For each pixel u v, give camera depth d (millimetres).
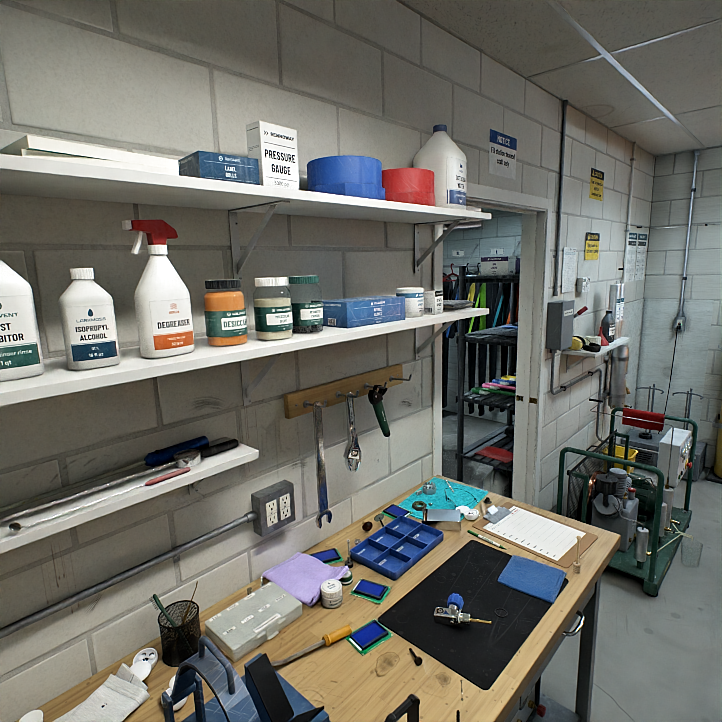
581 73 2122
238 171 960
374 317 1293
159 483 952
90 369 800
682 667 2079
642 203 3805
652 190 3993
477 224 5209
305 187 1311
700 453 3742
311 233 1344
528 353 2642
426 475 1918
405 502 1727
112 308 814
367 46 1422
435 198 1507
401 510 1653
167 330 880
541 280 2538
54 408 922
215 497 1209
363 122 1445
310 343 1064
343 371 1500
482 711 919
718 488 3666
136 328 1019
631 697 1944
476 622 1141
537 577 1288
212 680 713
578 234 2856
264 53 1171
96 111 919
